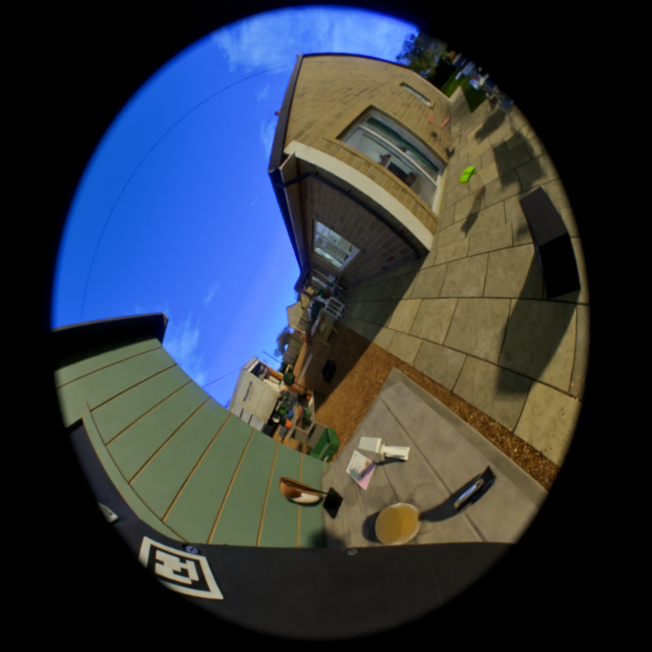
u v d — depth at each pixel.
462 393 0.757
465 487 0.100
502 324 0.569
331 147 1.642
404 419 0.329
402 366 1.618
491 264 0.746
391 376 0.470
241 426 0.542
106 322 0.186
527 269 0.349
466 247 1.115
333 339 5.577
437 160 1.821
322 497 0.418
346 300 6.491
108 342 0.204
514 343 0.435
